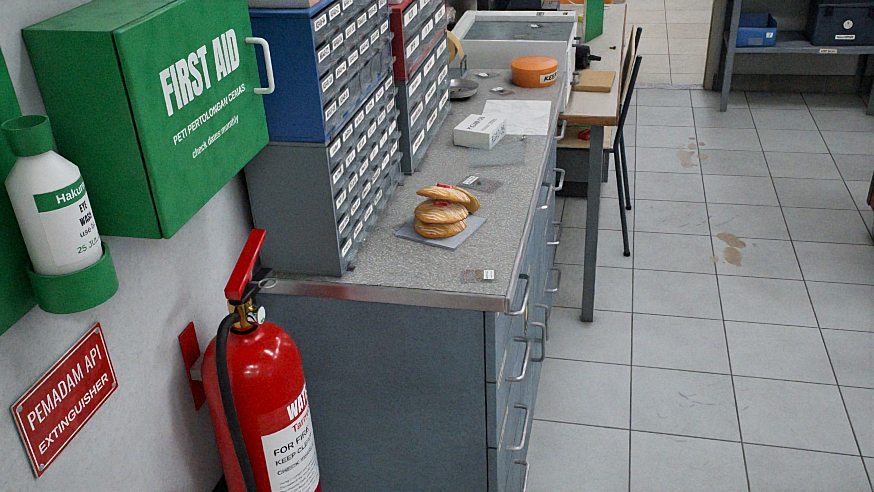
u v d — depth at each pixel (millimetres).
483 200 1634
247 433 1192
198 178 1002
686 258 3150
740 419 2359
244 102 1111
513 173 1740
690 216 3446
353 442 1560
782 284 2964
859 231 3273
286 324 1451
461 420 1476
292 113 1265
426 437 1514
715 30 4630
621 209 3099
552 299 2942
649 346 2676
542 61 2246
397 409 1495
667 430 2332
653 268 3097
